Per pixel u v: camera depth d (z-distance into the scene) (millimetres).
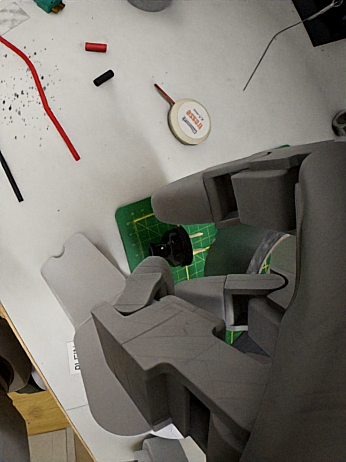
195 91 140
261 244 109
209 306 86
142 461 186
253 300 65
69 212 182
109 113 160
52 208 184
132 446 223
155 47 139
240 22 112
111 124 161
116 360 58
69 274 170
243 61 122
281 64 111
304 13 86
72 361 208
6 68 166
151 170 163
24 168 181
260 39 111
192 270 168
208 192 73
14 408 242
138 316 56
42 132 173
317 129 114
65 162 174
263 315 57
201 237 161
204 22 122
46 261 193
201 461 213
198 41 128
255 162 50
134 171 166
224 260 139
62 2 143
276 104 122
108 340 60
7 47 161
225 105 136
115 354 57
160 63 141
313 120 113
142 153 161
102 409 76
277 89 118
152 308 56
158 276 70
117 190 171
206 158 150
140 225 170
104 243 181
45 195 182
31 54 160
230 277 82
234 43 119
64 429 1258
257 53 116
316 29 86
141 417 60
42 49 157
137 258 175
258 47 114
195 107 136
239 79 127
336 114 103
